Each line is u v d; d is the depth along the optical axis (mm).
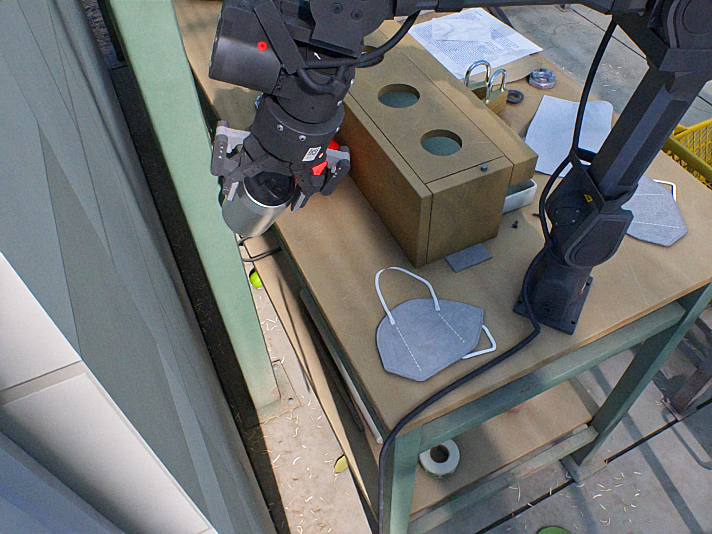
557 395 1370
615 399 1222
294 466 1497
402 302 766
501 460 1275
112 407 223
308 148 527
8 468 191
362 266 806
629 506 1411
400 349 715
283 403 1603
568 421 1328
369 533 1388
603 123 964
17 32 322
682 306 952
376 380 695
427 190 705
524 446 1293
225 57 443
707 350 1685
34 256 185
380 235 842
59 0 841
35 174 234
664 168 922
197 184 969
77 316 214
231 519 477
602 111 990
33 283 173
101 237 361
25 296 167
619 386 1193
